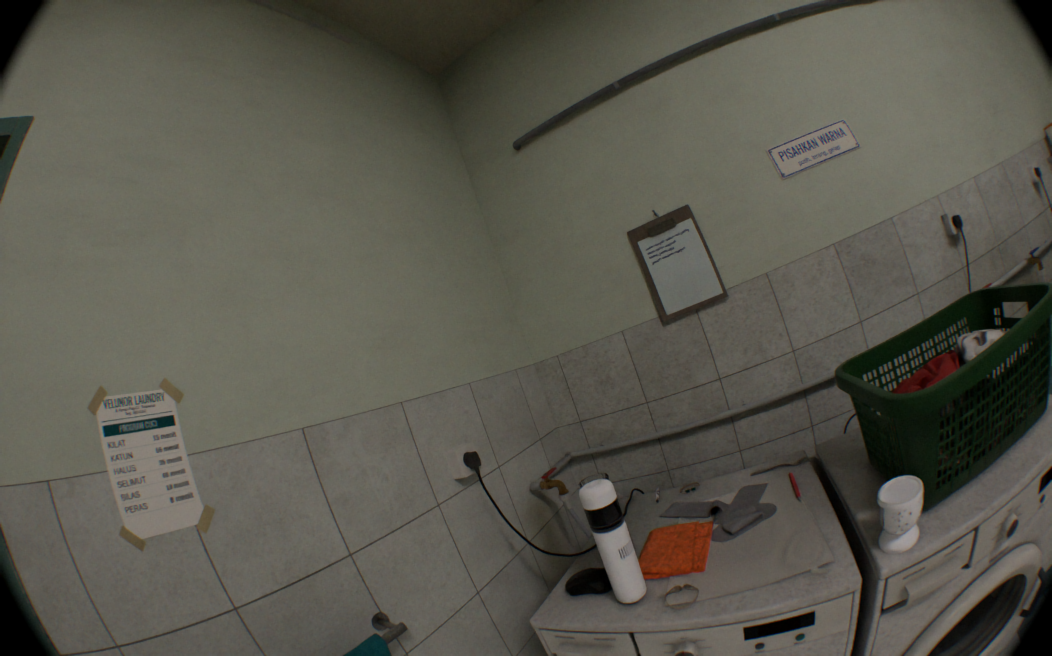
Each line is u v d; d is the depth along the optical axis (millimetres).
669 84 1005
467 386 974
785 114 828
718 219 981
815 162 800
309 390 588
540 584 881
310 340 625
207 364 430
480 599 697
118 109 277
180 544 278
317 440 564
